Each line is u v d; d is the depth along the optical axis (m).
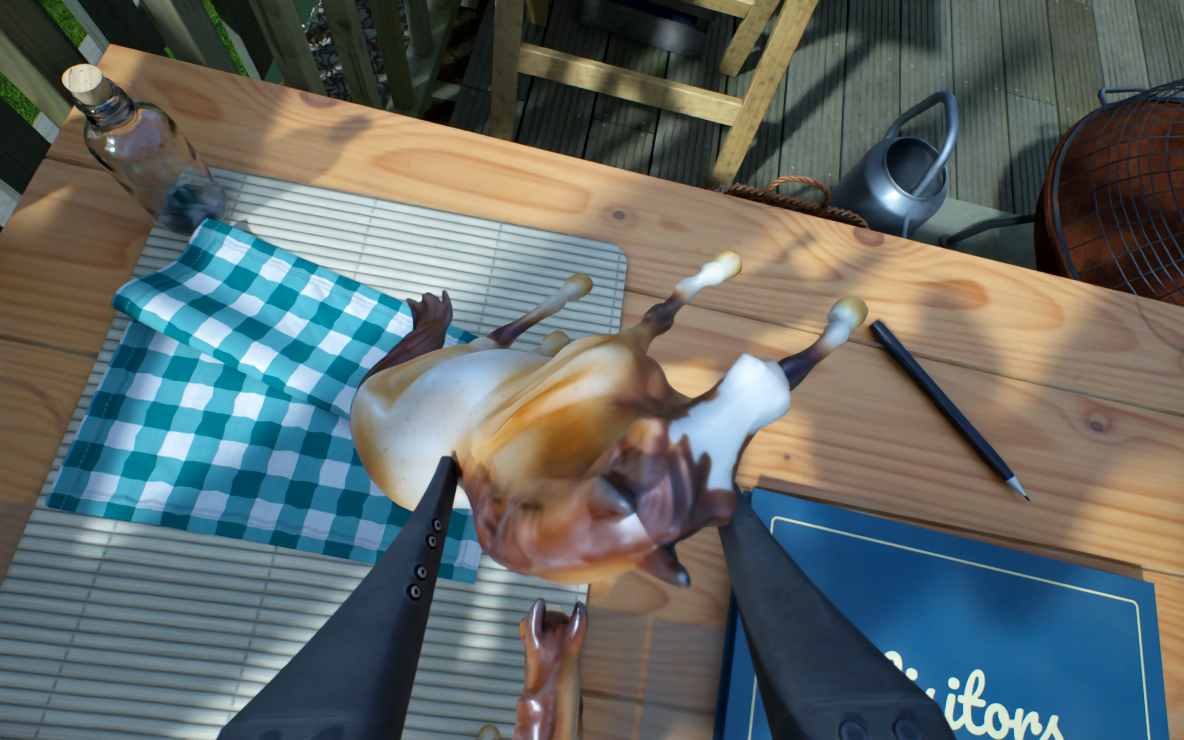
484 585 0.315
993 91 1.522
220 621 0.292
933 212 1.127
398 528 0.316
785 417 0.373
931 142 1.435
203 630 0.290
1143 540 0.384
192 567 0.297
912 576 0.339
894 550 0.343
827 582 0.331
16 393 0.312
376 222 0.368
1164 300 1.116
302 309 0.344
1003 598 0.343
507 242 0.378
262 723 0.101
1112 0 1.704
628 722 0.308
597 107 1.320
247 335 0.324
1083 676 0.336
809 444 0.370
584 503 0.086
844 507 0.363
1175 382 0.426
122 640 0.284
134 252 0.344
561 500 0.093
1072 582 0.353
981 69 1.538
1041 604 0.346
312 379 0.324
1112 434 0.405
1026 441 0.393
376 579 0.126
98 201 0.350
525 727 0.165
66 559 0.290
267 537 0.305
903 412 0.386
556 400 0.142
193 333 0.315
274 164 0.374
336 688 0.106
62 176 0.351
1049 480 0.387
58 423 0.311
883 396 0.388
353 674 0.108
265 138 0.378
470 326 0.357
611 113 1.323
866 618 0.328
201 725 0.278
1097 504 0.387
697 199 0.413
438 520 0.144
